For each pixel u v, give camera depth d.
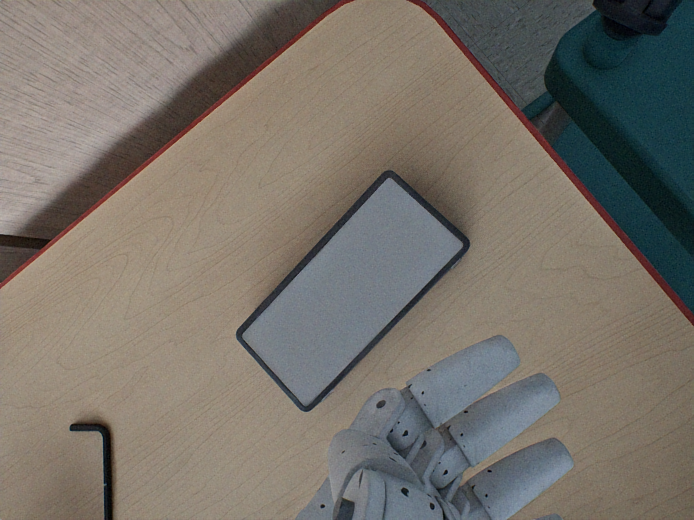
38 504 0.374
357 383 0.324
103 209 0.379
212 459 0.344
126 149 0.435
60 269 0.384
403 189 0.298
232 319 0.348
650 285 0.288
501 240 0.309
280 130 0.349
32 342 0.386
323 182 0.339
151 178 0.371
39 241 0.495
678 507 0.277
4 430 0.386
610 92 0.394
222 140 0.359
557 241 0.301
